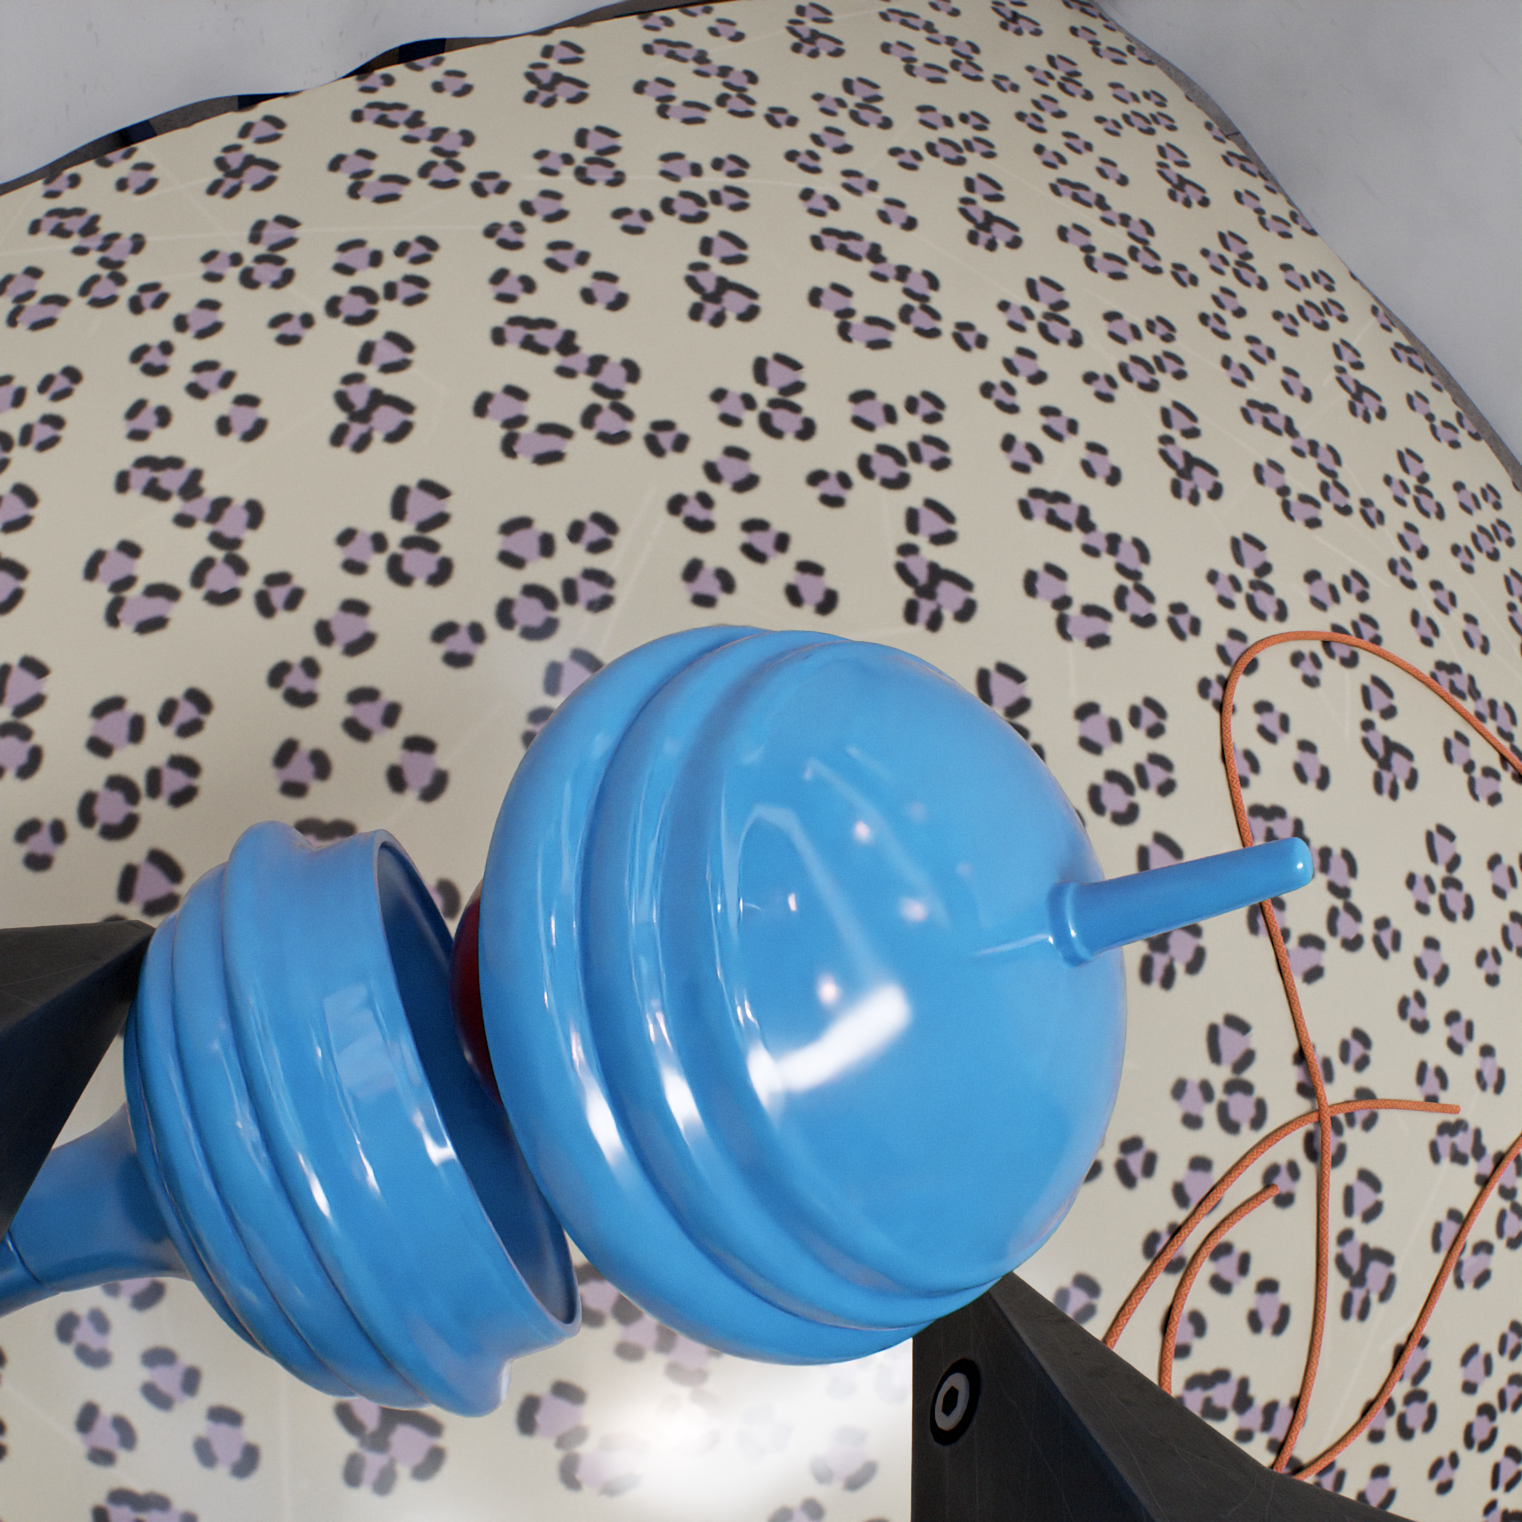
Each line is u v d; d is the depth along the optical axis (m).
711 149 0.492
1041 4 0.618
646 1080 0.073
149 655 0.351
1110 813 0.415
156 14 0.384
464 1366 0.092
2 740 0.328
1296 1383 0.353
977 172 0.530
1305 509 0.500
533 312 0.434
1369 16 0.504
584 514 0.407
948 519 0.444
